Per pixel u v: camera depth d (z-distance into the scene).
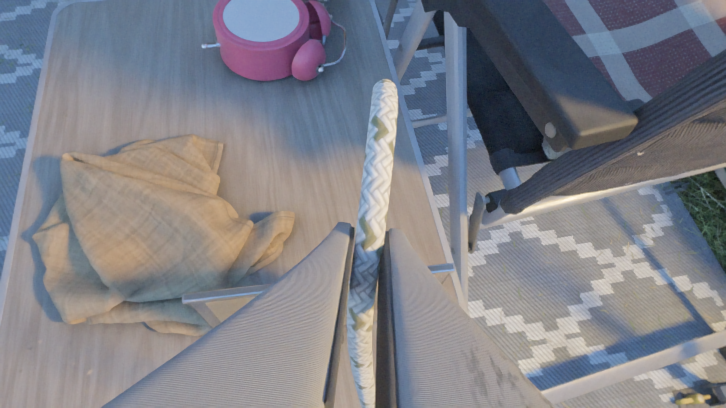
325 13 0.541
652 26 0.653
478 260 0.989
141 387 0.062
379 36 0.590
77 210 0.415
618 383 0.881
